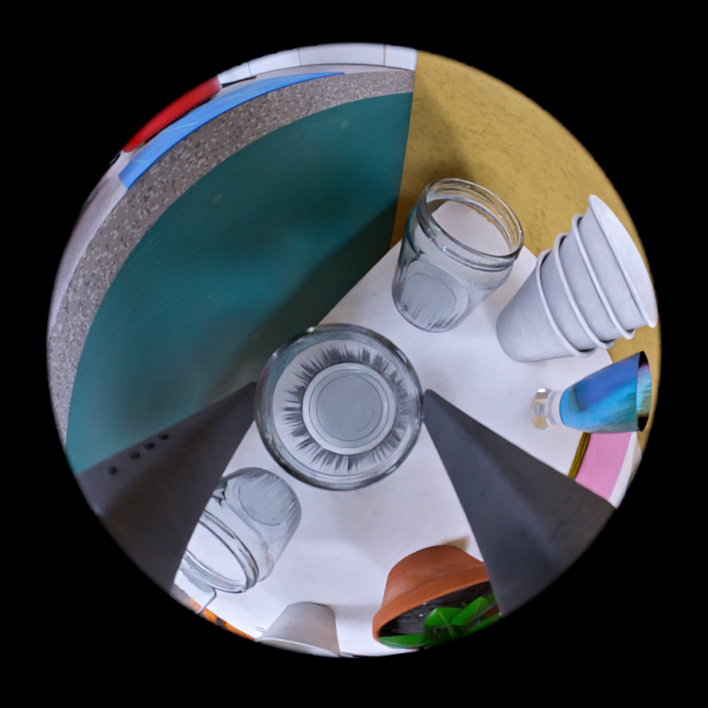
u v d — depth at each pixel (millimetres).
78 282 58
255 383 104
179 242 129
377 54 89
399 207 375
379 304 219
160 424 226
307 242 265
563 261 98
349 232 323
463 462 63
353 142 183
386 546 170
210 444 60
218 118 71
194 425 59
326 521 177
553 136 80
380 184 284
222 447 68
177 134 68
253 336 308
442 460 79
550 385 198
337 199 245
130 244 90
